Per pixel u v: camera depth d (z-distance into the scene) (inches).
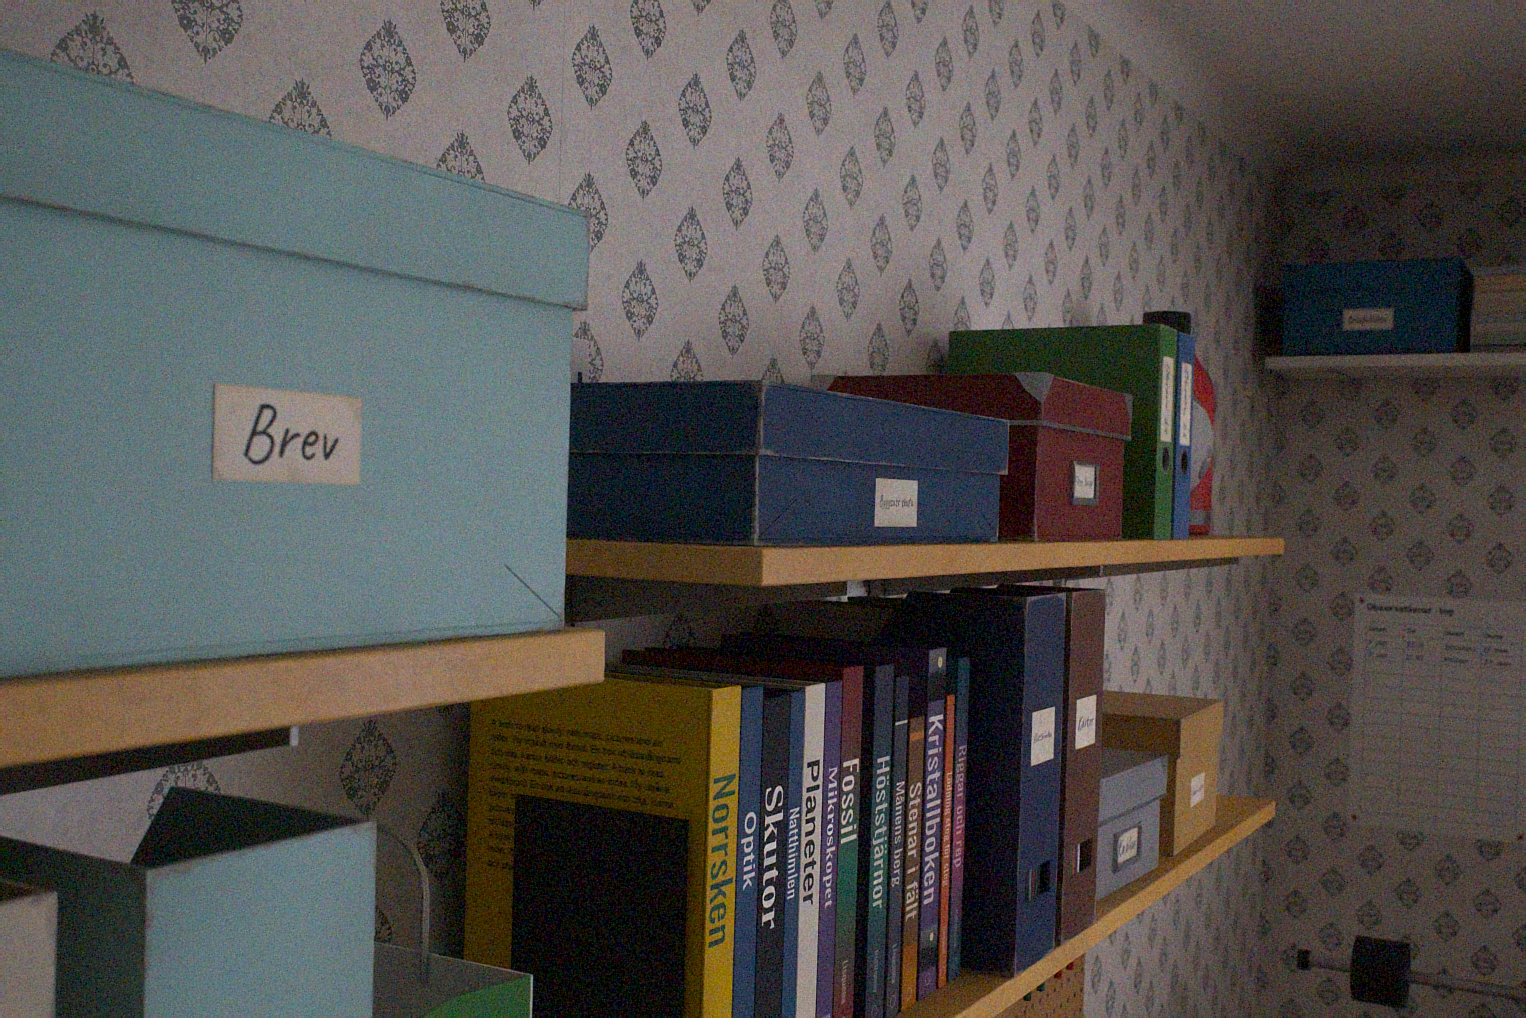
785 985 36.84
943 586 56.50
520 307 23.91
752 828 35.30
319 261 20.46
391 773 36.44
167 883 18.44
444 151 37.36
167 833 23.38
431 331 22.28
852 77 55.41
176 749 22.33
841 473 36.74
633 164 44.07
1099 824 54.05
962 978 45.26
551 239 24.24
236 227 19.09
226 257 19.18
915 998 42.81
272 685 19.37
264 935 19.75
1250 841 112.19
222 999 19.20
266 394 19.76
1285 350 106.05
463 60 37.84
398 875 36.74
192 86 31.00
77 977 18.81
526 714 36.18
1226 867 106.26
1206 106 95.12
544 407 24.48
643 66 44.35
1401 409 111.18
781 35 51.01
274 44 32.76
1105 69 79.31
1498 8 78.31
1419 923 110.28
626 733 34.77
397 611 21.87
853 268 55.91
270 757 33.26
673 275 45.98
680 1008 33.75
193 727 18.34
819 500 35.84
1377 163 111.41
